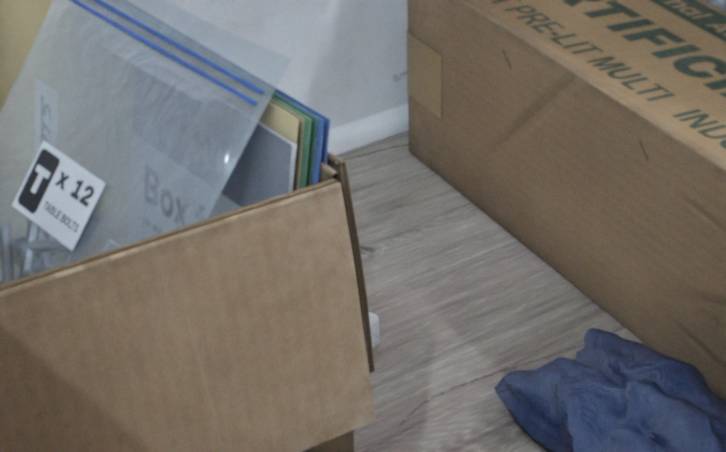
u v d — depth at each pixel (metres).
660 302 0.936
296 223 0.669
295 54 1.111
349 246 0.690
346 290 0.696
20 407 0.609
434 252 1.053
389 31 1.164
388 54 1.174
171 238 0.632
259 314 0.669
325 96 1.148
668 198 0.897
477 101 1.061
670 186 0.892
